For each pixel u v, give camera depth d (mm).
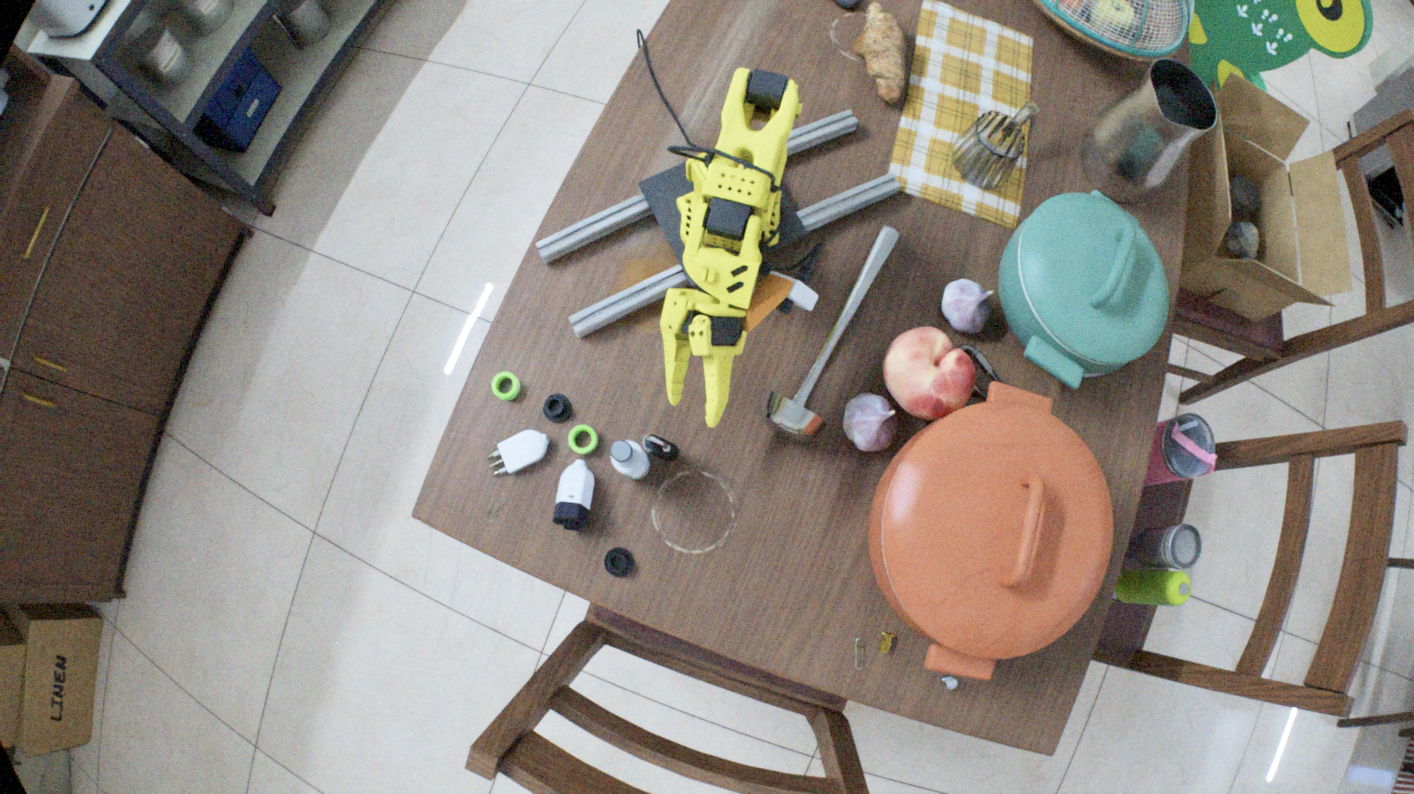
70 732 1164
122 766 1257
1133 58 766
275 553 1409
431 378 1497
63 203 862
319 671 1361
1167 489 1007
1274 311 1000
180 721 1306
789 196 777
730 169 562
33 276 839
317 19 1471
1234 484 1489
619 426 725
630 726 727
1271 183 1033
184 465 1439
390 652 1379
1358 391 1552
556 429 723
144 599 1364
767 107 601
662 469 718
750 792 686
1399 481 1500
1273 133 951
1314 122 1747
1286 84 1772
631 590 694
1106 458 729
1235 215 1108
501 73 1653
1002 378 743
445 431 720
